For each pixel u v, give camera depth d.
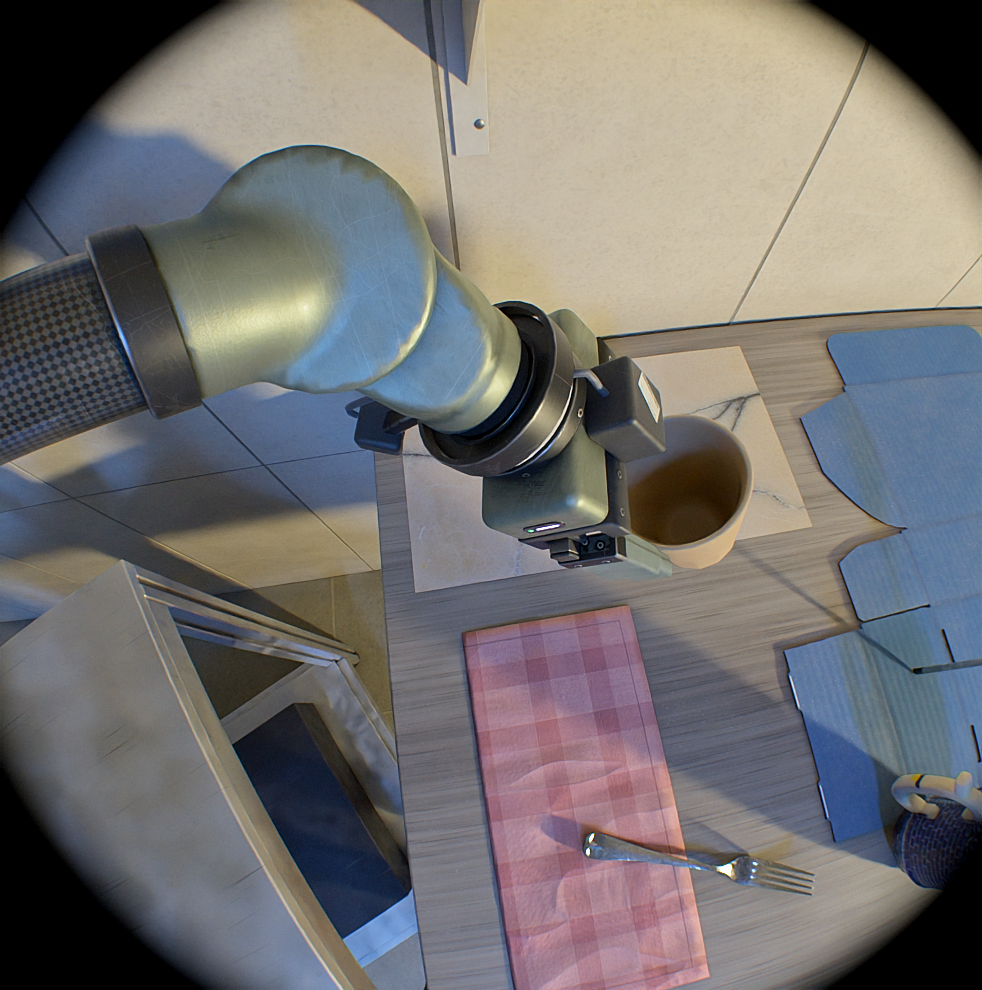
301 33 0.245
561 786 0.385
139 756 0.381
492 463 0.180
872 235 0.459
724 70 0.301
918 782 0.315
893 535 0.465
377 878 0.788
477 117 0.312
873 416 0.513
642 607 0.440
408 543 0.461
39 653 0.410
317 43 0.252
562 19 0.263
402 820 0.910
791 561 0.456
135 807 0.366
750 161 0.371
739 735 0.400
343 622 1.199
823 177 0.390
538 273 0.455
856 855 0.361
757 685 0.415
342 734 0.968
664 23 0.269
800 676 0.414
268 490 0.759
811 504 0.477
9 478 0.585
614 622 0.433
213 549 0.943
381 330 0.128
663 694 0.413
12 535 0.734
